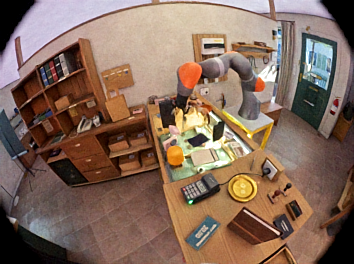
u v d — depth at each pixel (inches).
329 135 62.04
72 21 47.52
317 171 46.52
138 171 68.61
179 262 32.28
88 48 37.50
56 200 53.40
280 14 62.50
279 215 15.15
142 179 68.08
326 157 50.25
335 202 25.04
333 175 37.86
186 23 45.71
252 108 45.40
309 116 79.78
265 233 9.26
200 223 17.99
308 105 78.30
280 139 75.83
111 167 61.02
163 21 43.04
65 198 55.91
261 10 73.42
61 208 49.40
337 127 56.01
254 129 42.68
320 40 39.60
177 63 56.04
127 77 52.47
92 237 39.13
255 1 55.67
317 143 62.57
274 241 11.73
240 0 61.24
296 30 57.63
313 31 41.09
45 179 67.30
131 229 45.02
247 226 11.68
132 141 60.91
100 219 48.03
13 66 34.43
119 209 53.42
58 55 31.08
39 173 72.37
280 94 105.97
